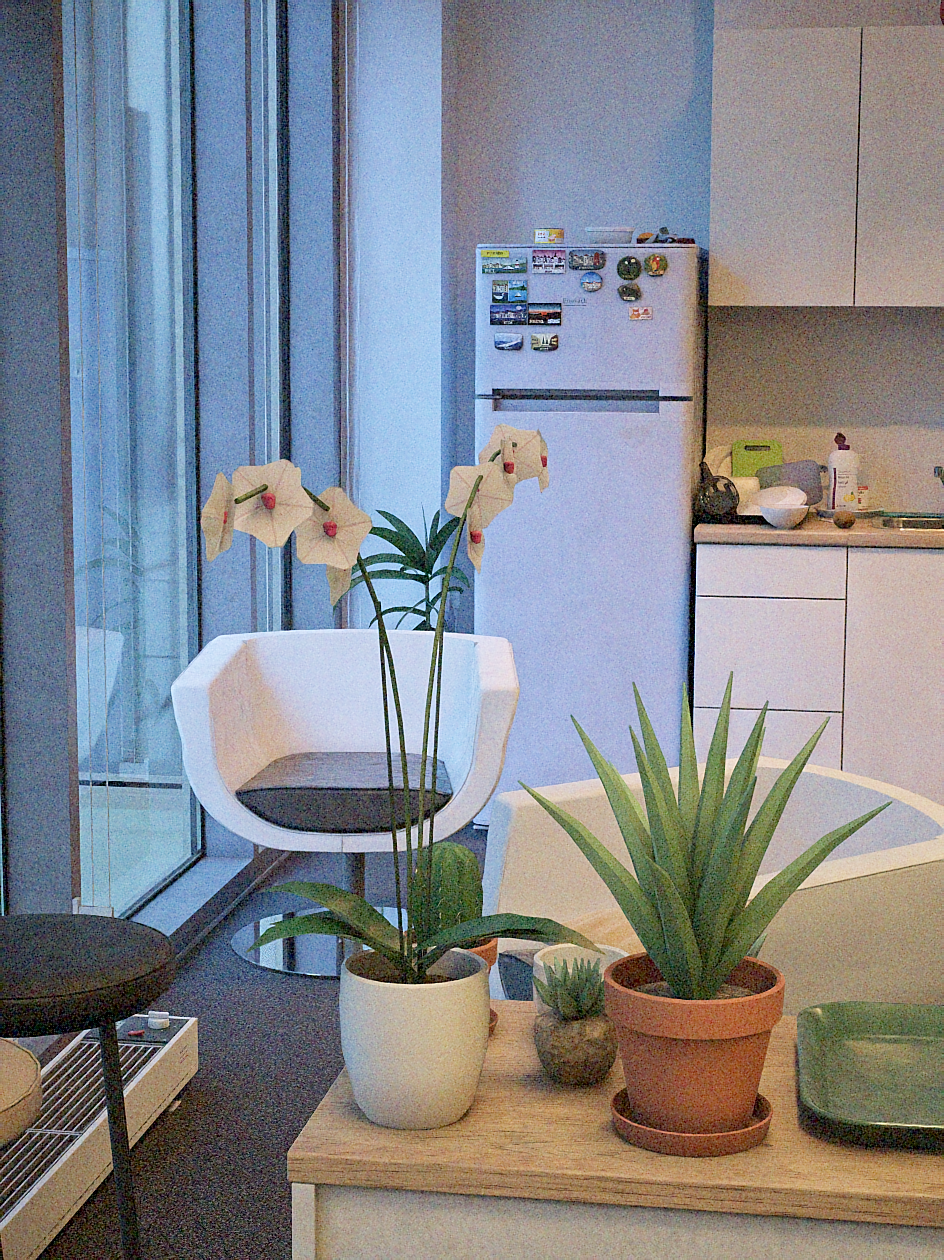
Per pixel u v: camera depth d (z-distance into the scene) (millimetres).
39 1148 3540
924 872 3182
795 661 5827
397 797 4807
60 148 4123
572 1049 1781
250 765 5082
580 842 1633
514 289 5919
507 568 6034
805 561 5786
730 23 6216
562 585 6015
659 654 5997
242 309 5457
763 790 3799
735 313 6326
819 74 5896
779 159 5944
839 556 5769
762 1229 1607
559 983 1786
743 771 1624
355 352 6488
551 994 1797
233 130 5398
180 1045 4074
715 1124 1653
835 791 3667
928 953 3242
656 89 6510
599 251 5866
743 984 1731
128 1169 2500
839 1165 1630
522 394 6029
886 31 5852
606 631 6012
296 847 4803
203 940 5173
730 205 5983
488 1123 1712
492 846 3701
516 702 4821
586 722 6057
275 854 5875
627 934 3417
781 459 6325
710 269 6016
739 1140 1647
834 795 3668
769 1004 1640
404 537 6290
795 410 6336
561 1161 1636
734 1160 1639
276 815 4808
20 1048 2219
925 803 3470
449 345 6582
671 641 5987
